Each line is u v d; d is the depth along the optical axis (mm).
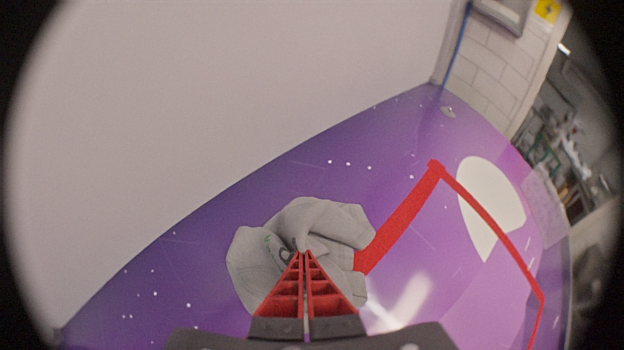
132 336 120
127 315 143
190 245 250
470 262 238
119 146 127
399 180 339
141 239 217
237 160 293
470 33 492
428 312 198
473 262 237
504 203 312
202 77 164
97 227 129
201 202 288
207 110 199
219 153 257
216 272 231
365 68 350
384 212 299
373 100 468
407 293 221
